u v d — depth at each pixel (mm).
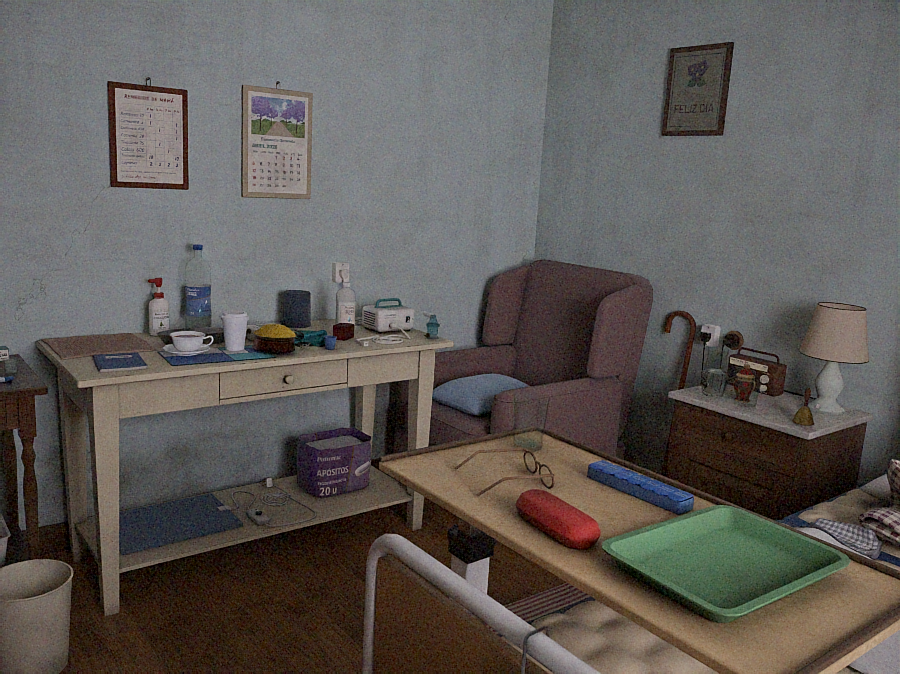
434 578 1057
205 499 2871
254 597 2524
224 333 2558
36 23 2415
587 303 3363
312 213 3107
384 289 3384
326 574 2693
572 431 3063
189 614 2409
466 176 3536
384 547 1153
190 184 2794
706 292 3123
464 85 3434
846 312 2500
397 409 3406
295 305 2980
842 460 2584
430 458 1472
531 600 2584
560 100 3664
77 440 2597
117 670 2127
